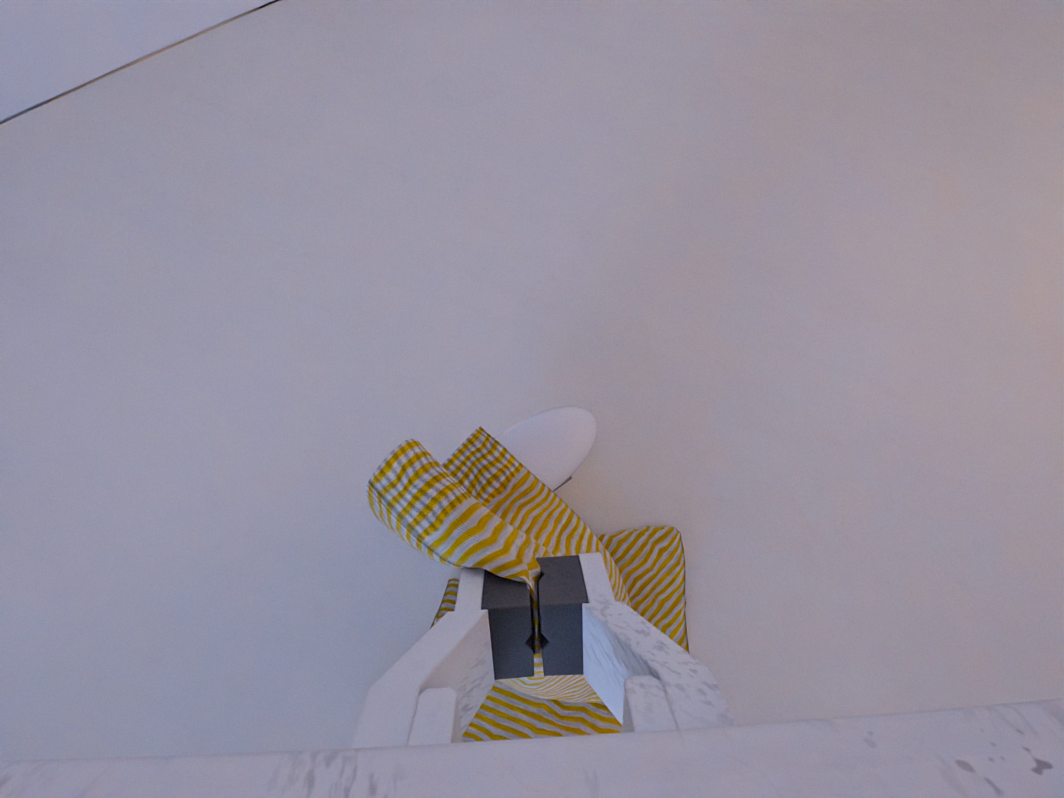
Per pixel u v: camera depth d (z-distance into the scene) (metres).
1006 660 0.167
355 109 0.245
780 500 0.184
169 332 0.201
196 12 0.253
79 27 0.228
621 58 0.263
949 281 0.220
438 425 0.191
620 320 0.209
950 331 0.212
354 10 0.271
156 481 0.180
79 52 0.236
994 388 0.203
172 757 0.053
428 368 0.199
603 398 0.196
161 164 0.230
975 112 0.258
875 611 0.172
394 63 0.257
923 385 0.202
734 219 0.228
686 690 0.064
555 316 0.208
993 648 0.169
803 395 0.199
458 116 0.245
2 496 0.177
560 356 0.202
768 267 0.220
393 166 0.233
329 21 0.267
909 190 0.238
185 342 0.200
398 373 0.198
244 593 0.168
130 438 0.185
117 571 0.169
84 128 0.237
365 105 0.246
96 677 0.158
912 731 0.050
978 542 0.181
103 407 0.189
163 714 0.155
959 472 0.190
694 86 0.258
